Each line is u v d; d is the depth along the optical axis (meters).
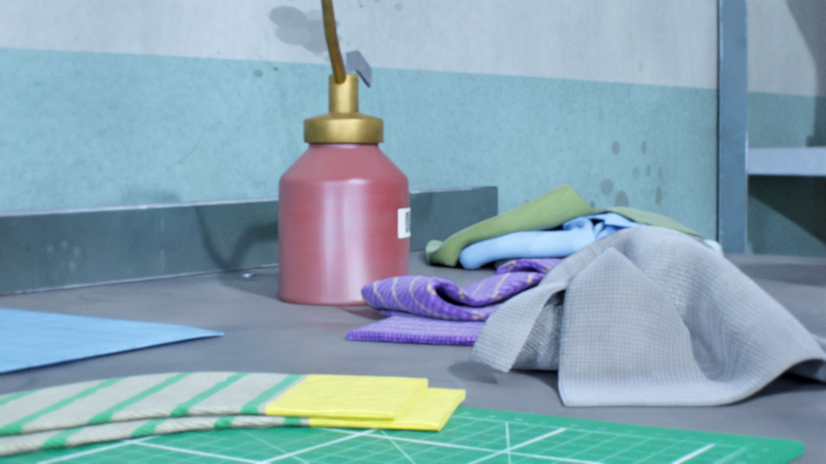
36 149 0.922
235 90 1.071
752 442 0.441
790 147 1.901
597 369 0.560
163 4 1.009
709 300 0.565
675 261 0.583
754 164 1.722
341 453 0.431
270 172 1.105
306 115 1.137
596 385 0.551
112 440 0.443
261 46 1.093
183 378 0.524
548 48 1.428
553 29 1.434
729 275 0.562
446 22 1.286
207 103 1.048
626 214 1.054
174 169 1.023
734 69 1.728
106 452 0.429
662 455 0.425
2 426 0.432
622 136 1.556
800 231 1.987
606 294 0.569
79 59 0.949
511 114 1.376
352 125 0.843
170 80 1.017
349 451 0.433
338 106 0.856
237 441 0.447
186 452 0.431
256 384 0.512
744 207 1.728
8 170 0.905
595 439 0.449
